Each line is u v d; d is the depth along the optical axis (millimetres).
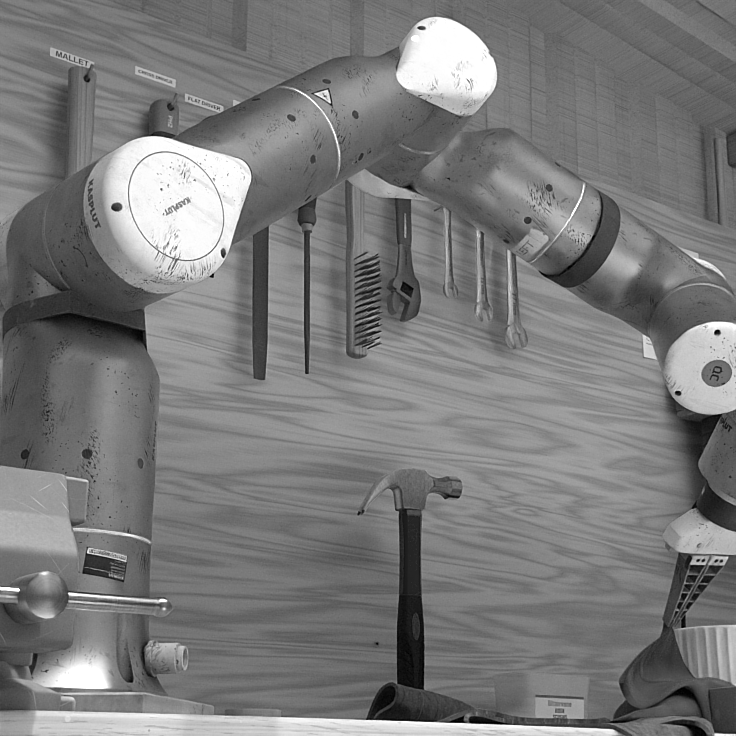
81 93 1576
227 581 1602
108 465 1032
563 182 1399
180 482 1593
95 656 985
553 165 1406
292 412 1713
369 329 1720
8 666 842
